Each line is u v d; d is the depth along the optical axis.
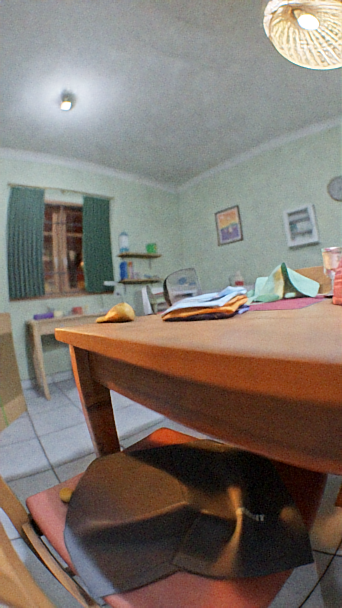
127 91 1.517
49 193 2.296
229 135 2.342
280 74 1.320
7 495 0.228
